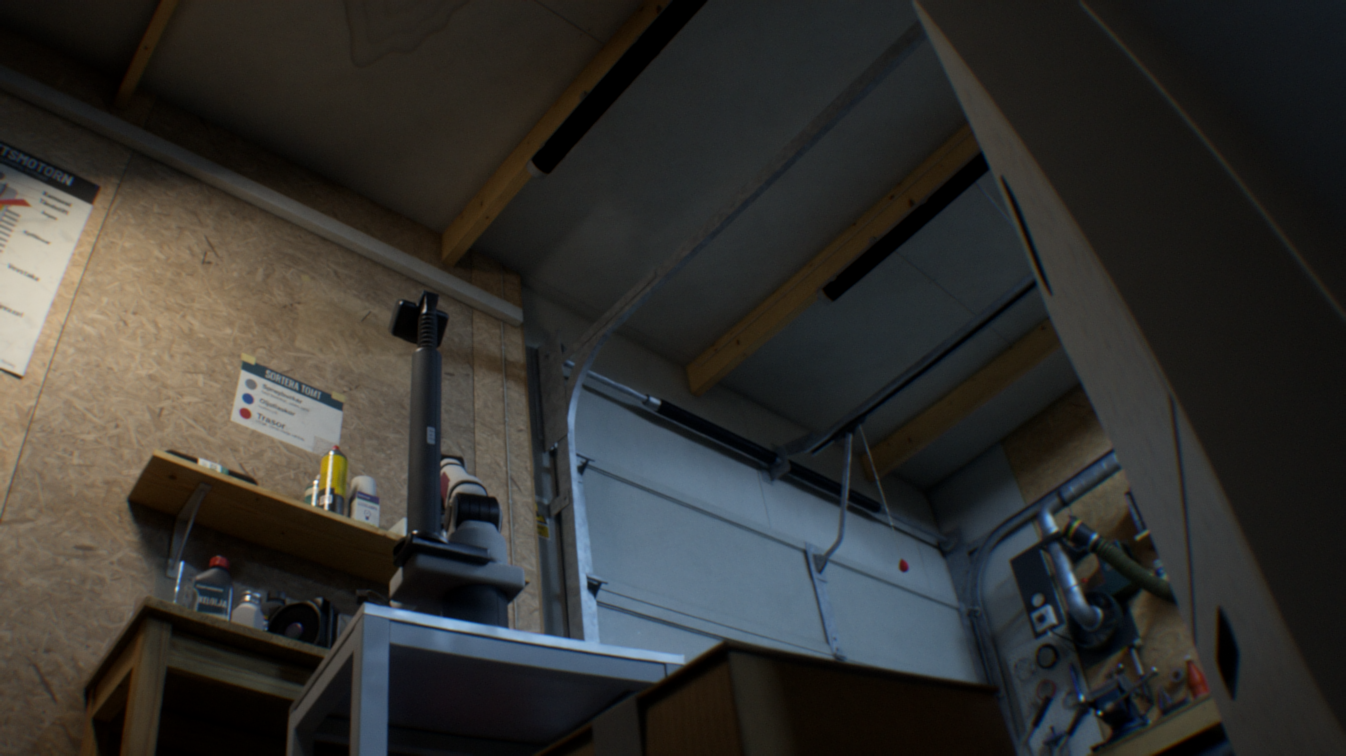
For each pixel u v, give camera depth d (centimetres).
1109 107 49.8
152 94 275.9
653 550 299.8
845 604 352.4
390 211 316.7
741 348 360.6
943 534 443.1
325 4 259.3
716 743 46.5
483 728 141.6
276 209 277.9
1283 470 33.7
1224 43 45.1
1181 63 46.8
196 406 222.4
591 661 121.3
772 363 387.8
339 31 266.4
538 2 263.5
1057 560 358.5
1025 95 54.8
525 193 316.3
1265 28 43.5
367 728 101.4
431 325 168.1
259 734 179.6
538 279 346.0
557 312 351.6
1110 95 50.1
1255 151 41.0
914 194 310.1
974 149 292.1
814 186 319.1
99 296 221.6
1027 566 368.1
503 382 300.9
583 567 263.7
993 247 343.6
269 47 268.2
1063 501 367.4
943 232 337.0
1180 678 311.2
